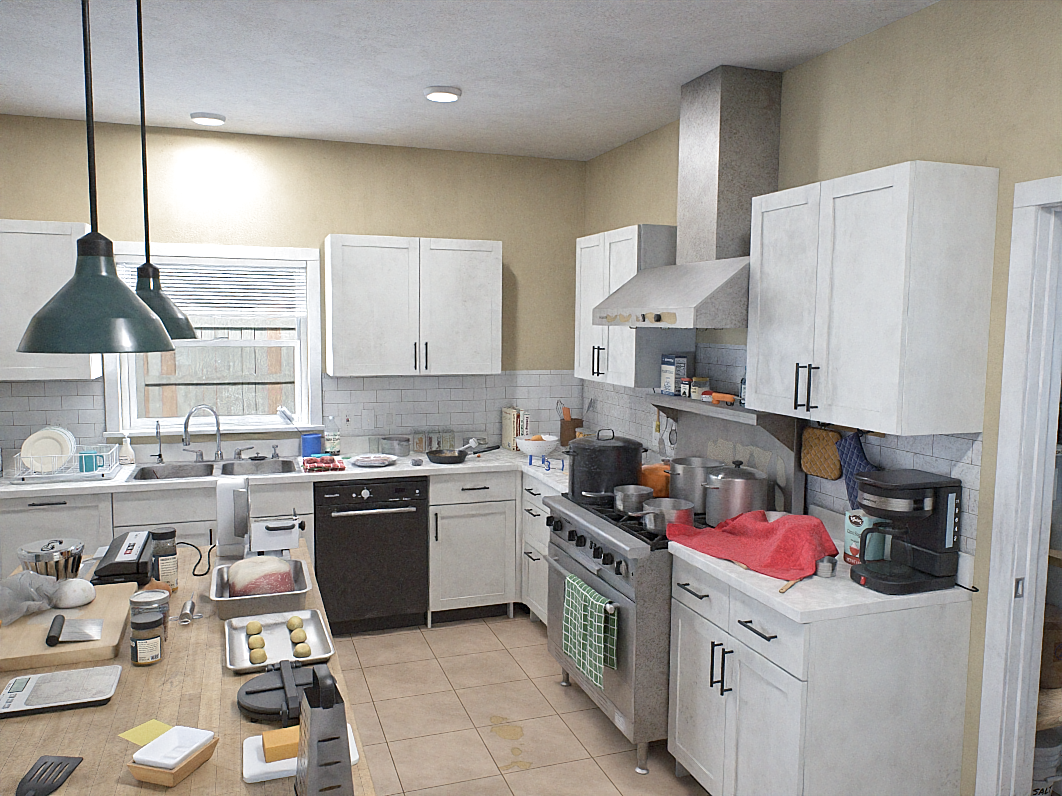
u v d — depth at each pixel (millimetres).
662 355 3904
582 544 3434
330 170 4719
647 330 3922
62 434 4143
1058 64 2212
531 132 4452
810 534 2711
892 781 2473
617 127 4316
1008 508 2371
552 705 3665
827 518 3105
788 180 3311
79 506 3893
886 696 2433
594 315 3787
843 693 2377
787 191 2795
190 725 1620
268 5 2675
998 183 2393
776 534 2824
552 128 4354
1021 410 2326
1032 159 2291
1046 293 2302
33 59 3267
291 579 2299
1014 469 2350
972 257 2386
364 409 4910
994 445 2428
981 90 2442
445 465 4520
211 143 4496
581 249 4514
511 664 4096
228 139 4523
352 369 4541
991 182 2384
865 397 2477
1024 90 2309
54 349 1391
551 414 5324
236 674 1853
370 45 3058
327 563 4311
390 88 3627
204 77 3489
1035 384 2327
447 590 4553
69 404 4378
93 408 4419
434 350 4695
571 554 3513
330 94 3735
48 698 1681
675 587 3002
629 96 3717
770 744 2486
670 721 3061
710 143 3319
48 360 4046
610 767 3162
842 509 3053
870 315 2449
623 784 3047
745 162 3310
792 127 3279
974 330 2415
